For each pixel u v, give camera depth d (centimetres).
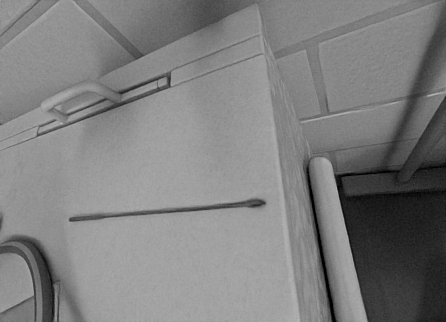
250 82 18.4
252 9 21.0
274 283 13.0
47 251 24.4
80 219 22.8
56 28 28.6
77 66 34.6
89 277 20.2
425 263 72.5
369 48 29.9
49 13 26.8
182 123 20.7
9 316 23.8
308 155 40.5
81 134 28.7
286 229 13.7
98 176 24.2
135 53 32.2
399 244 76.7
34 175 31.4
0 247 26.6
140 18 27.1
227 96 19.1
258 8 20.9
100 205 22.6
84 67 34.8
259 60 18.7
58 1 25.6
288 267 13.0
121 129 24.9
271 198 14.7
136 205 20.2
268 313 12.7
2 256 28.6
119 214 20.9
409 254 74.8
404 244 76.1
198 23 27.5
